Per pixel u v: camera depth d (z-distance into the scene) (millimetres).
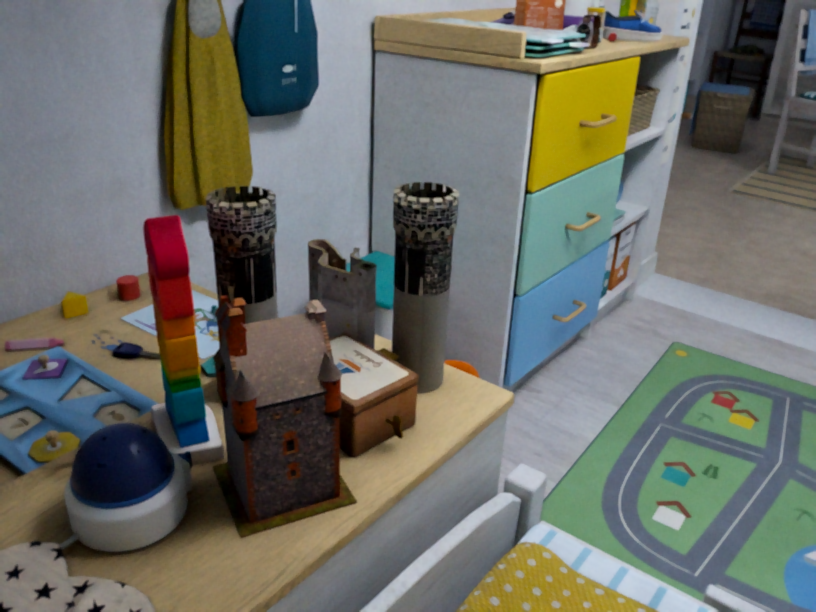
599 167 1840
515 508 930
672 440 1767
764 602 1318
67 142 1184
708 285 2637
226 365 667
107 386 994
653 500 1567
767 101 5417
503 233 1639
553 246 1757
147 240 708
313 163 1668
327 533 697
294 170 1626
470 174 1641
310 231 1730
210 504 725
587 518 1510
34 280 1211
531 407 1886
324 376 670
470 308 1772
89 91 1187
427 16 1786
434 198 812
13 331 1141
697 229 3184
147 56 1252
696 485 1616
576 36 1578
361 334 926
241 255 795
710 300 2514
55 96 1144
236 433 682
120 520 642
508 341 1778
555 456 1705
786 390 1992
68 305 1180
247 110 1447
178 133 1308
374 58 1723
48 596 606
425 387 921
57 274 1241
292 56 1449
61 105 1156
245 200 836
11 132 1105
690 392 1967
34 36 1088
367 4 1648
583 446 1743
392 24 1631
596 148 1788
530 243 1648
